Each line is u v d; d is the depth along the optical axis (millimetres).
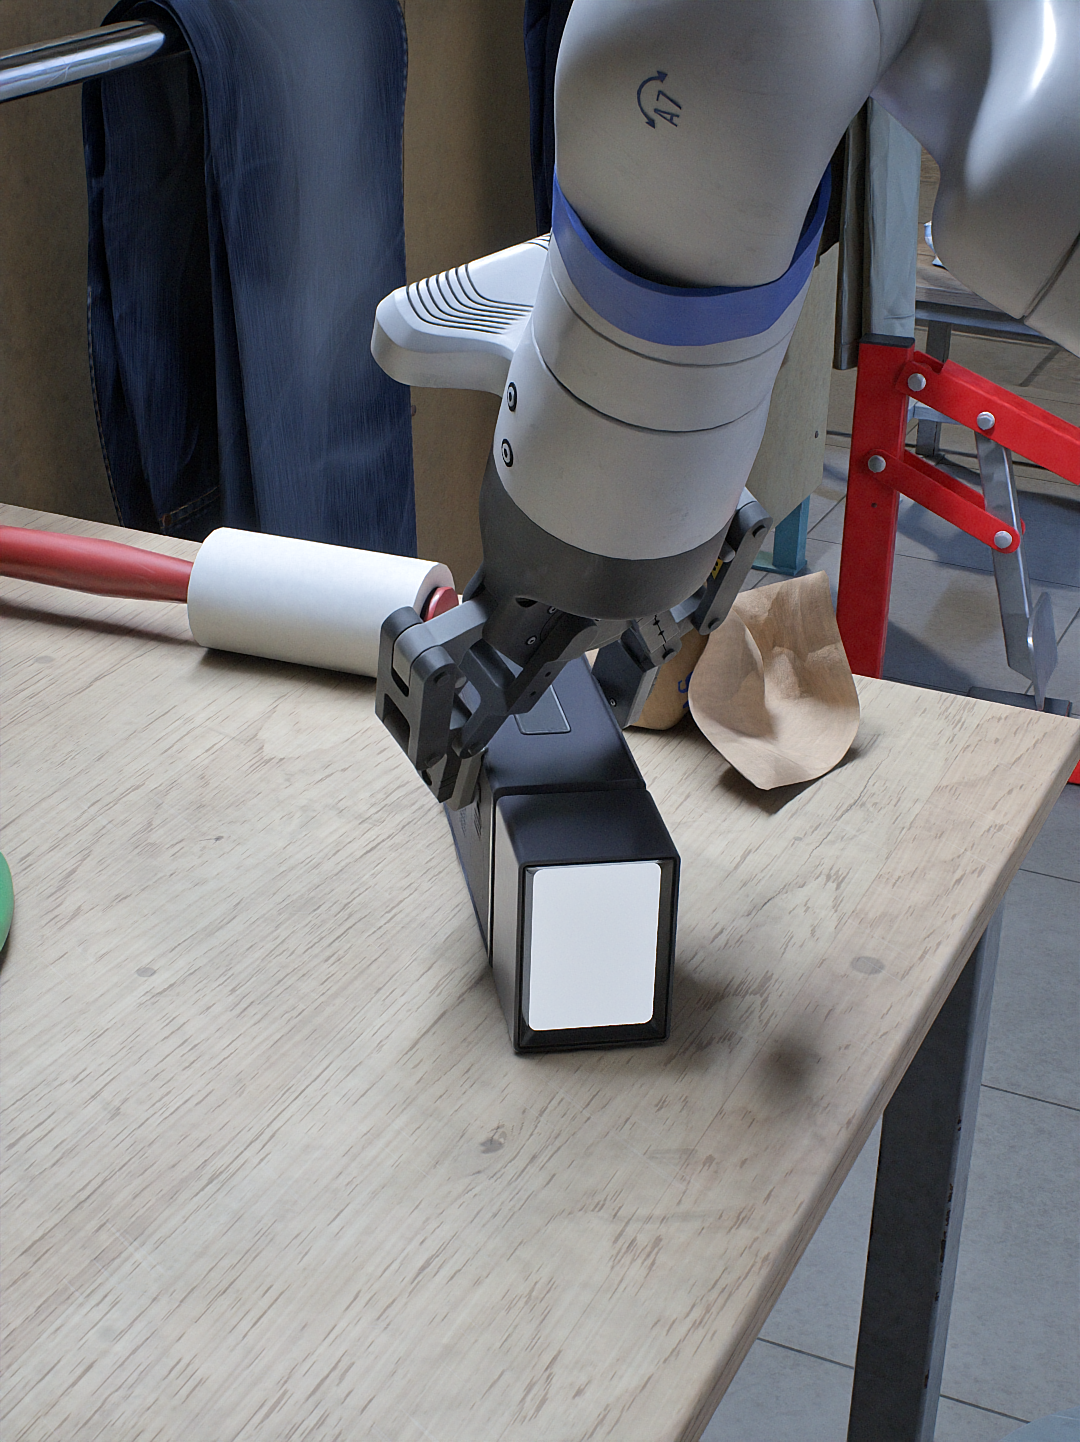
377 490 1514
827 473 3475
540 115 1872
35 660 990
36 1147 679
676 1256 642
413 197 1834
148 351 1385
